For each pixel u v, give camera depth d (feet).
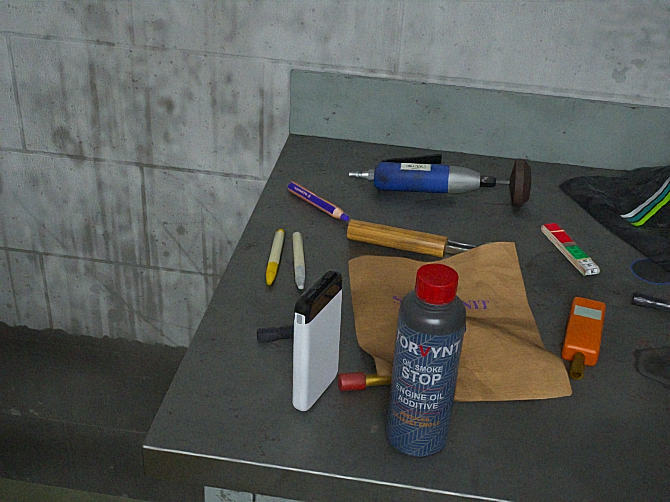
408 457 2.601
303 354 2.596
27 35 4.481
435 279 2.334
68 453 6.067
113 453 5.997
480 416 2.763
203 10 4.268
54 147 4.802
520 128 4.220
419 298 2.360
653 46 4.026
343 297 3.266
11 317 5.496
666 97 4.139
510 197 3.976
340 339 3.055
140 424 5.811
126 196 4.896
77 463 6.106
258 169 4.678
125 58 4.463
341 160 4.206
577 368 2.891
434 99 4.211
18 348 5.625
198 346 2.987
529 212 3.869
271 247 3.531
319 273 3.391
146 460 2.618
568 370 2.973
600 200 3.914
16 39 4.502
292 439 2.641
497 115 4.204
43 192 4.968
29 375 5.735
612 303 3.315
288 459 2.572
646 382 2.939
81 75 4.551
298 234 3.549
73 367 5.637
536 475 2.565
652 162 4.206
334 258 3.485
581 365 2.909
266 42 4.303
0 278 5.345
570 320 3.095
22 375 5.745
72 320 5.431
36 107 4.690
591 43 4.063
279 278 3.350
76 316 5.409
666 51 4.029
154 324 5.346
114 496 6.219
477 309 3.234
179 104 4.551
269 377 2.871
